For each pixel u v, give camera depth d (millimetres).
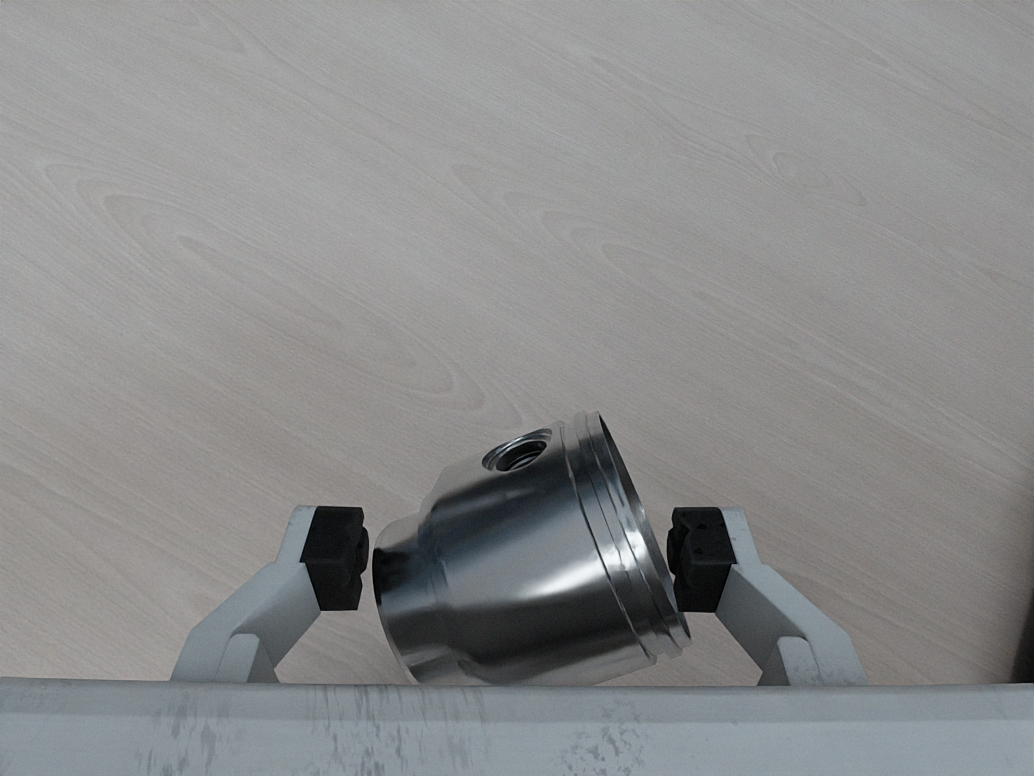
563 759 96
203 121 344
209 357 308
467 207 347
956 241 377
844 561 315
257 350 312
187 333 311
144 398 300
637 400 326
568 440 147
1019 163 399
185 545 284
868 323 354
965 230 380
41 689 105
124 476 289
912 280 365
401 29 375
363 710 102
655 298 344
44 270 311
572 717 101
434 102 363
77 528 281
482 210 347
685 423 326
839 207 374
